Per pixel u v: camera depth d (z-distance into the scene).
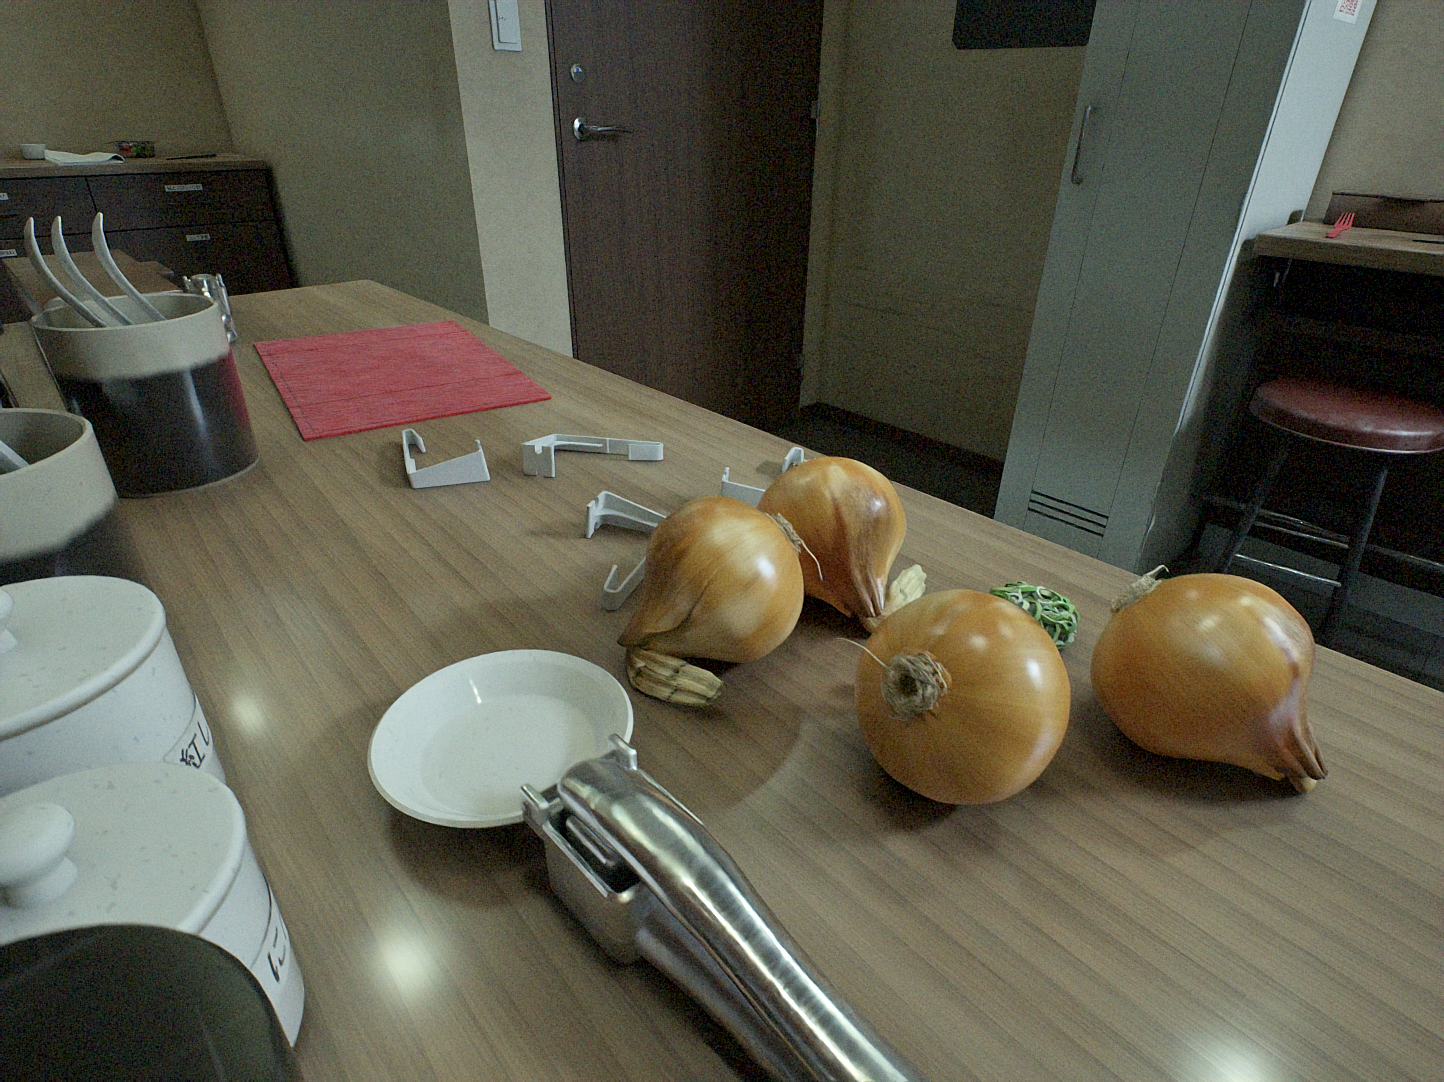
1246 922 0.242
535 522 0.461
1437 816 0.280
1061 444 1.962
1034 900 0.248
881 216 2.633
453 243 2.048
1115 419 1.847
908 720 0.253
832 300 2.892
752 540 0.313
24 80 2.635
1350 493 1.922
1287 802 0.284
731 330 2.635
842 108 2.608
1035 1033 0.212
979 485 2.580
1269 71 1.444
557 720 0.304
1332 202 1.685
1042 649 0.254
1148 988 0.223
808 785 0.287
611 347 2.330
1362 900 0.249
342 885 0.248
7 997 0.089
